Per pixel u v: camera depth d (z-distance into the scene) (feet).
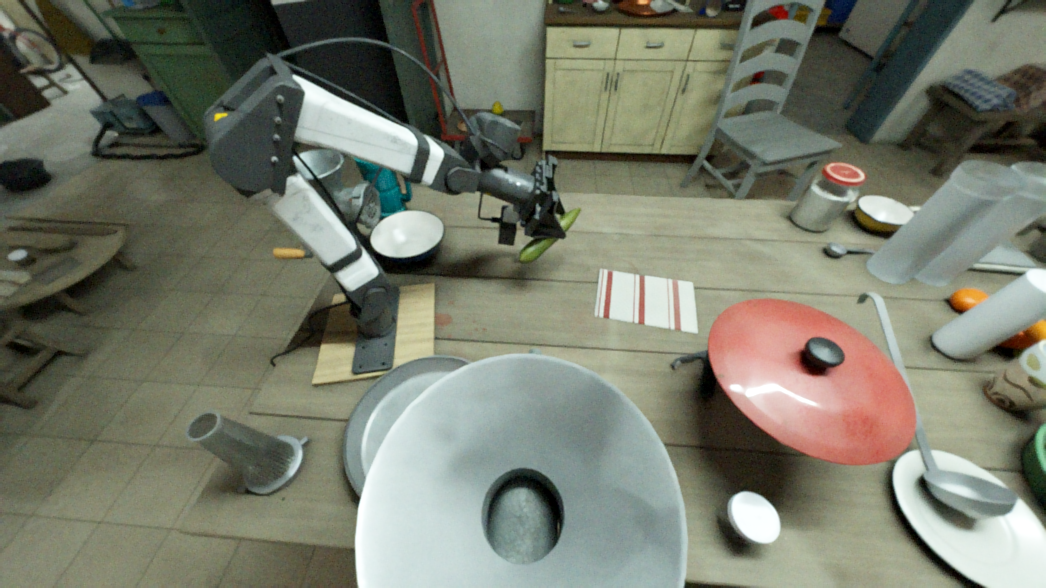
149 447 4.411
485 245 2.829
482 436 1.053
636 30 6.526
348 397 2.017
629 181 8.102
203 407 4.737
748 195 7.719
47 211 7.544
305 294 5.998
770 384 1.419
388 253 2.716
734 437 1.858
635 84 7.222
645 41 6.642
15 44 11.919
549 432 1.067
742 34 5.744
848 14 14.645
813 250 2.763
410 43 7.114
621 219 3.027
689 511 1.646
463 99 9.097
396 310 2.326
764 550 1.549
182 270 6.385
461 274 2.627
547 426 1.066
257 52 7.834
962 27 7.284
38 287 5.040
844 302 2.430
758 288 2.517
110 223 5.917
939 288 2.504
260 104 1.140
